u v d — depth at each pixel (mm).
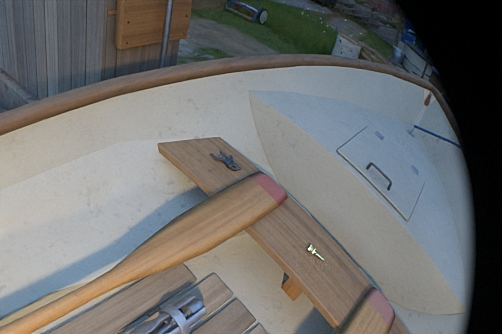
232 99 1102
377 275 878
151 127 1095
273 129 1078
